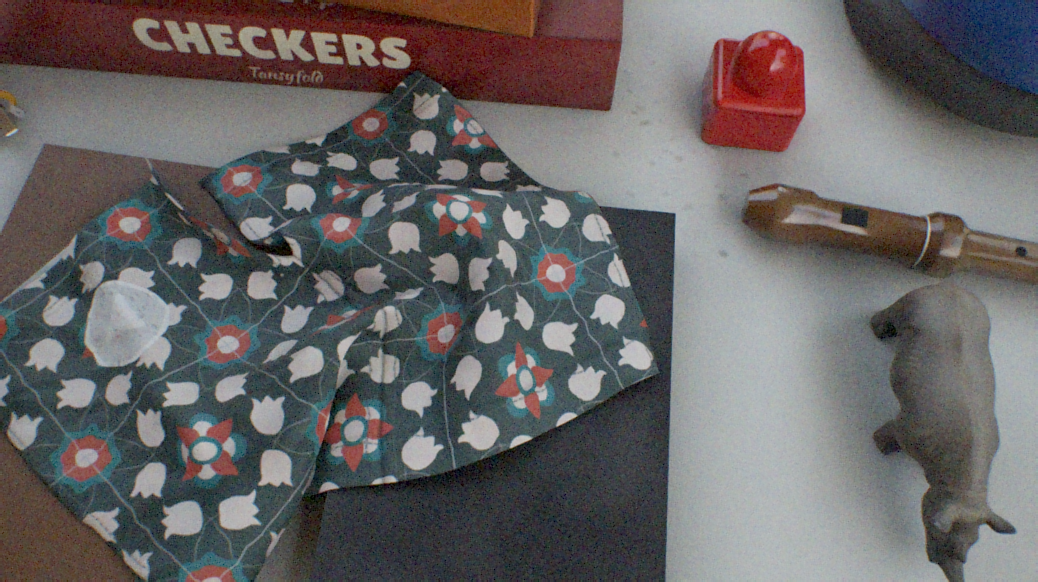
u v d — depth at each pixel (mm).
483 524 343
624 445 359
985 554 369
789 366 406
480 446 347
